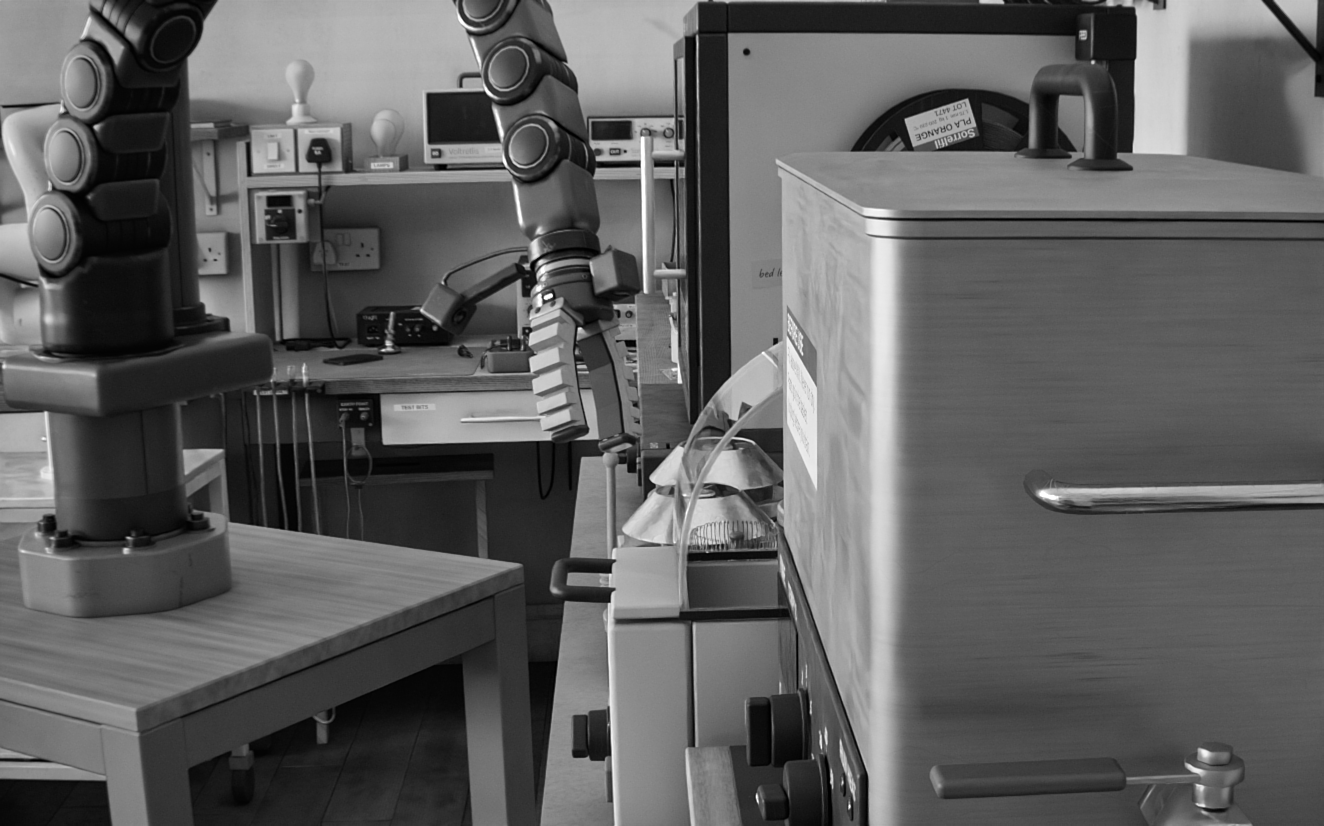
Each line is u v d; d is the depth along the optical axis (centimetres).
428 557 152.7
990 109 154.4
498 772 151.9
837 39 151.5
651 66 402.7
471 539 423.2
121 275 133.2
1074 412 52.1
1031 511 52.7
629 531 124.6
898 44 152.2
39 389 134.3
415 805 345.0
